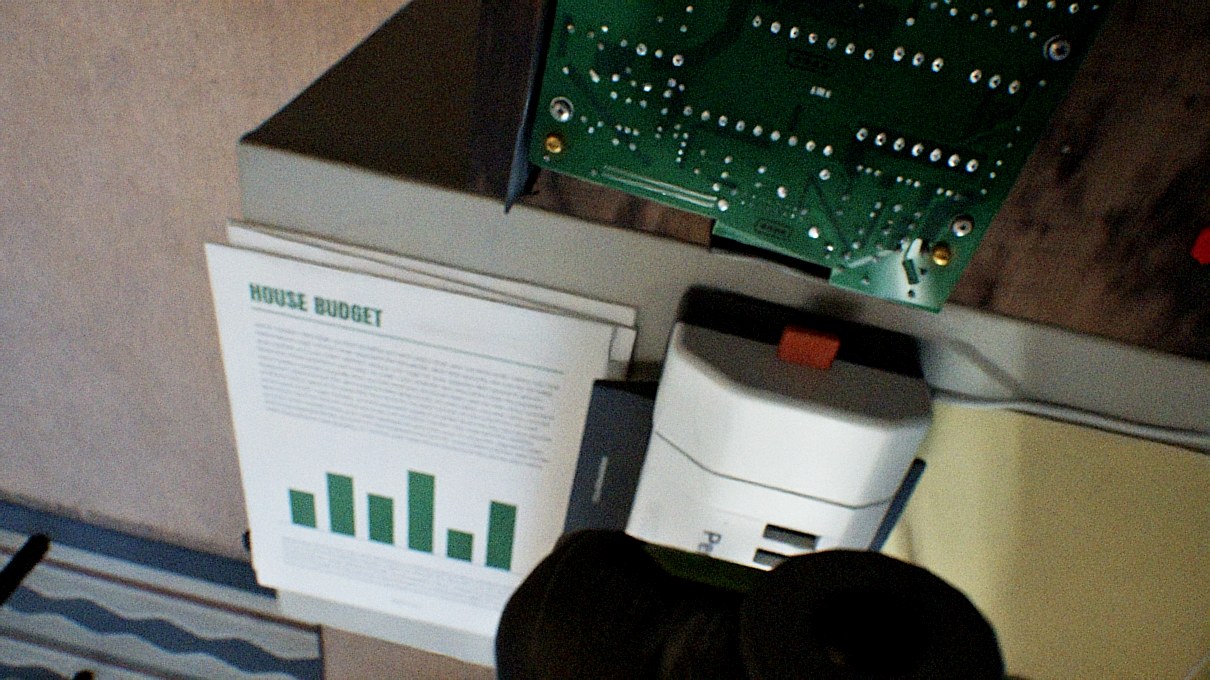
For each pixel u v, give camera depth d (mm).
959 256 263
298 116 457
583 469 466
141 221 1384
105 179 1349
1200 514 454
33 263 1473
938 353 429
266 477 555
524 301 447
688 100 250
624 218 392
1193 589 484
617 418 442
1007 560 495
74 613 2080
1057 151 344
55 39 1225
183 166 1311
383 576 594
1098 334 386
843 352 402
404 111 482
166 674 2169
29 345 1588
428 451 518
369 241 447
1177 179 342
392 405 501
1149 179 344
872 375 391
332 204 438
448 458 518
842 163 253
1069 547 482
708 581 55
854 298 419
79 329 1543
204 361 1536
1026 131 239
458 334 463
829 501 397
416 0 624
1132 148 338
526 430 495
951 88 236
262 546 597
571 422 486
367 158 433
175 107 1256
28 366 1621
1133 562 480
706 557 58
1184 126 330
